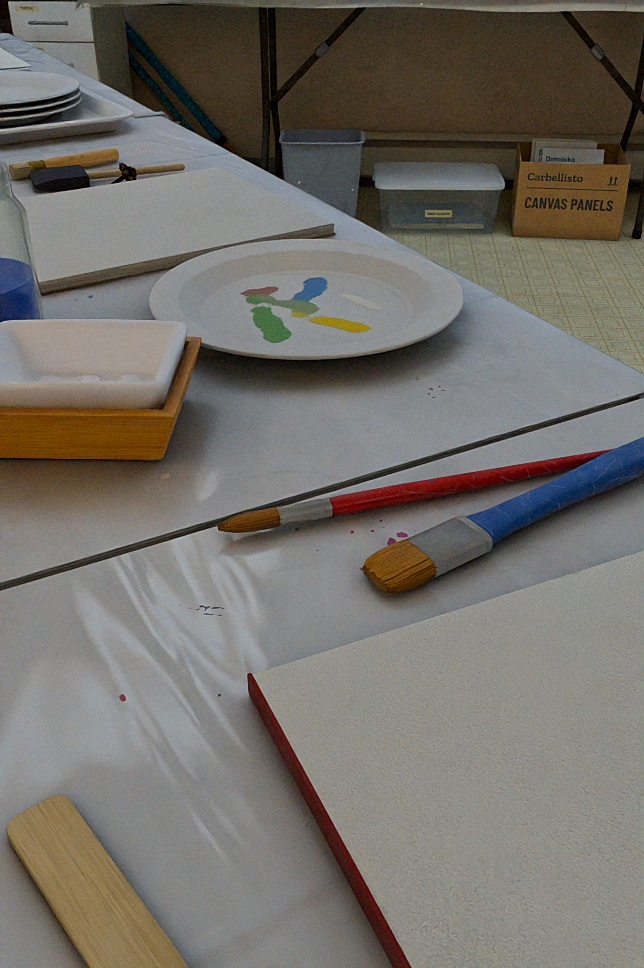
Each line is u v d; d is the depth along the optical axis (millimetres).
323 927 283
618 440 527
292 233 808
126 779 330
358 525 458
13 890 294
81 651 384
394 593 415
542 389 580
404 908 276
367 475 500
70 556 438
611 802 308
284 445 524
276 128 3296
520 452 516
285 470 501
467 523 439
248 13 3299
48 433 490
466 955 264
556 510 461
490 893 280
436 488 472
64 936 281
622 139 3257
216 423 545
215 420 548
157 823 315
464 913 275
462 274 2786
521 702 345
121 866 301
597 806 307
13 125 1185
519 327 661
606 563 415
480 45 3301
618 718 339
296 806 320
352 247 752
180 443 526
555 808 306
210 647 386
